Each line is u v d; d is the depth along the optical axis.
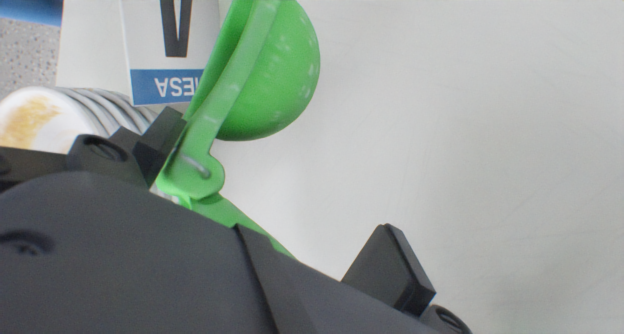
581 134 0.285
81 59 0.490
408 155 0.335
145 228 0.077
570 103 0.287
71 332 0.052
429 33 0.322
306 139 0.374
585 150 0.285
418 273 0.144
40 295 0.055
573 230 0.291
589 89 0.282
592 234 0.287
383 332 0.087
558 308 0.299
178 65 0.366
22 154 0.106
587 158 0.285
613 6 0.274
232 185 0.413
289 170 0.384
